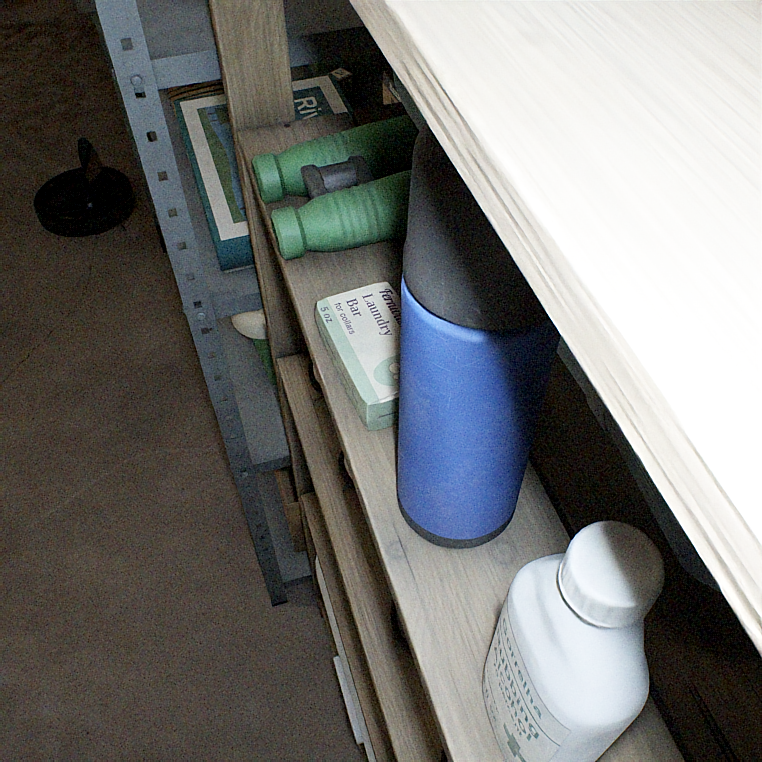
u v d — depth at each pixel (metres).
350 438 0.518
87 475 1.999
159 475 1.998
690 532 0.114
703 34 0.180
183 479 1.990
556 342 0.342
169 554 1.855
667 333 0.119
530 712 0.317
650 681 0.418
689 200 0.140
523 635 0.304
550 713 0.297
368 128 0.661
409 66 0.189
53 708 1.626
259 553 1.558
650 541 0.258
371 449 0.513
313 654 1.698
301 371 1.011
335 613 1.172
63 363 2.245
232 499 1.951
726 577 0.107
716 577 0.110
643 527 0.474
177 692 1.647
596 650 0.269
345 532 0.861
